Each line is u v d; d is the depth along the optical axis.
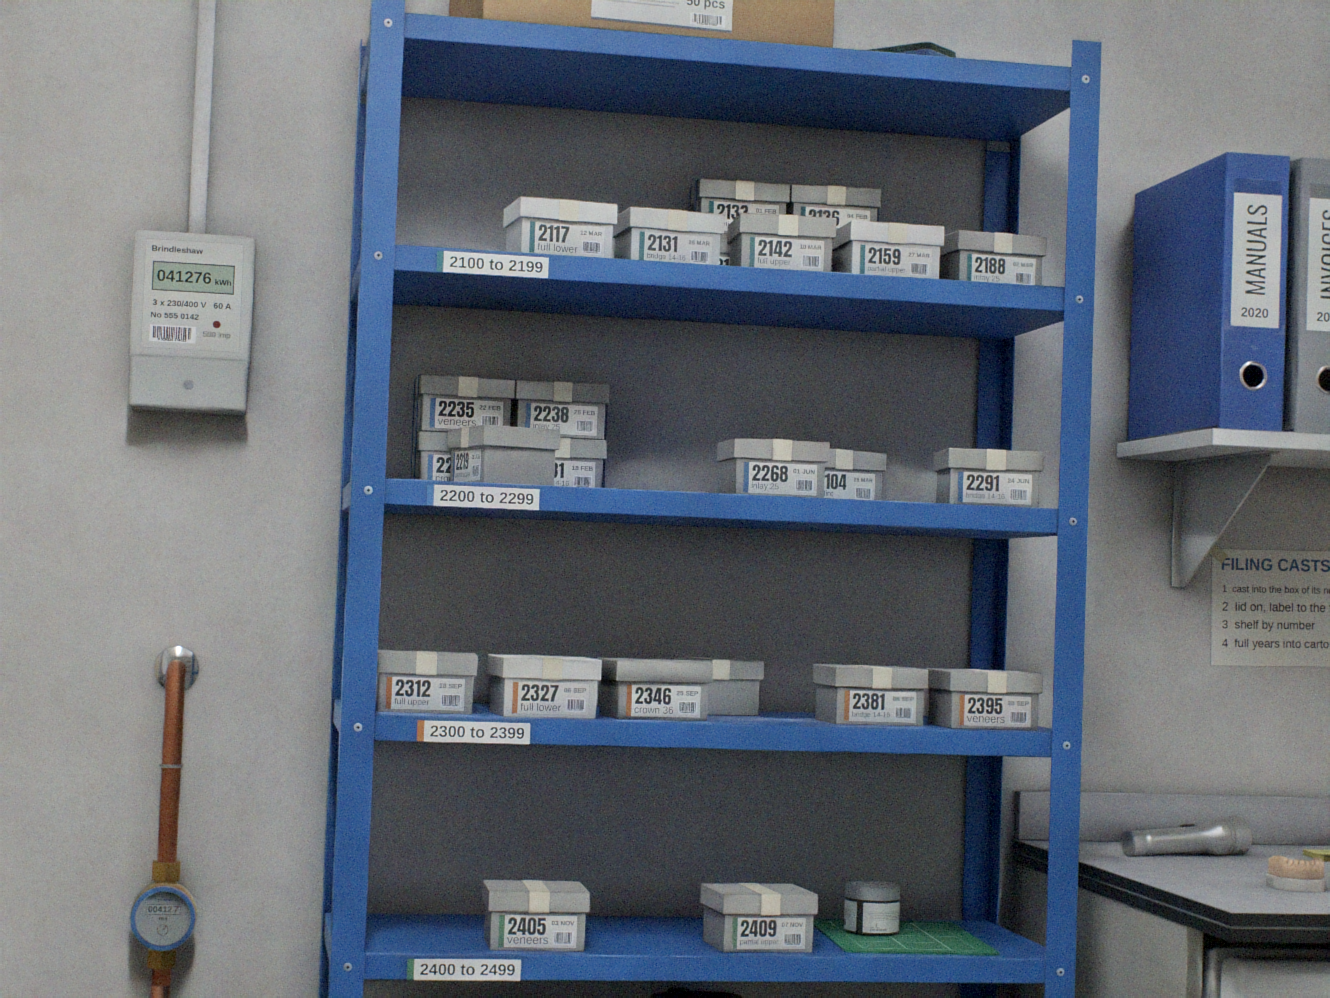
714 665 2.619
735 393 2.790
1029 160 2.871
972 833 2.815
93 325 2.655
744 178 2.803
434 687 2.449
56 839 2.624
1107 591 2.867
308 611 2.686
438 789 2.706
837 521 2.495
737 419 2.790
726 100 2.676
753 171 2.806
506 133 2.752
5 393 2.634
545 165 2.759
